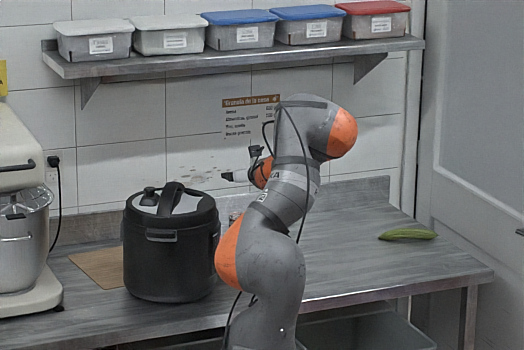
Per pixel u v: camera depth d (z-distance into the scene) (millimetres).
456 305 4499
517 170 4062
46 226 3657
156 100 4183
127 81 4125
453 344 4548
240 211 4394
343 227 4375
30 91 4009
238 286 3320
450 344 4569
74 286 3864
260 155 3975
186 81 4205
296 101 3439
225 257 3314
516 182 4075
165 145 4242
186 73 4197
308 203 3374
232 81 4271
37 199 3758
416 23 4468
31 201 3774
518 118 4027
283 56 4022
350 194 4549
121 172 4208
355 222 4424
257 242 3281
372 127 4536
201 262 3723
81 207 4188
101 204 4212
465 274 3995
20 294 3677
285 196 3347
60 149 4096
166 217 3652
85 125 4112
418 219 4692
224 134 4311
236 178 3983
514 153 4069
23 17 3934
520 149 4034
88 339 3543
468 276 3998
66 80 4044
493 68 4136
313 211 4509
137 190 4249
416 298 4770
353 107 4482
